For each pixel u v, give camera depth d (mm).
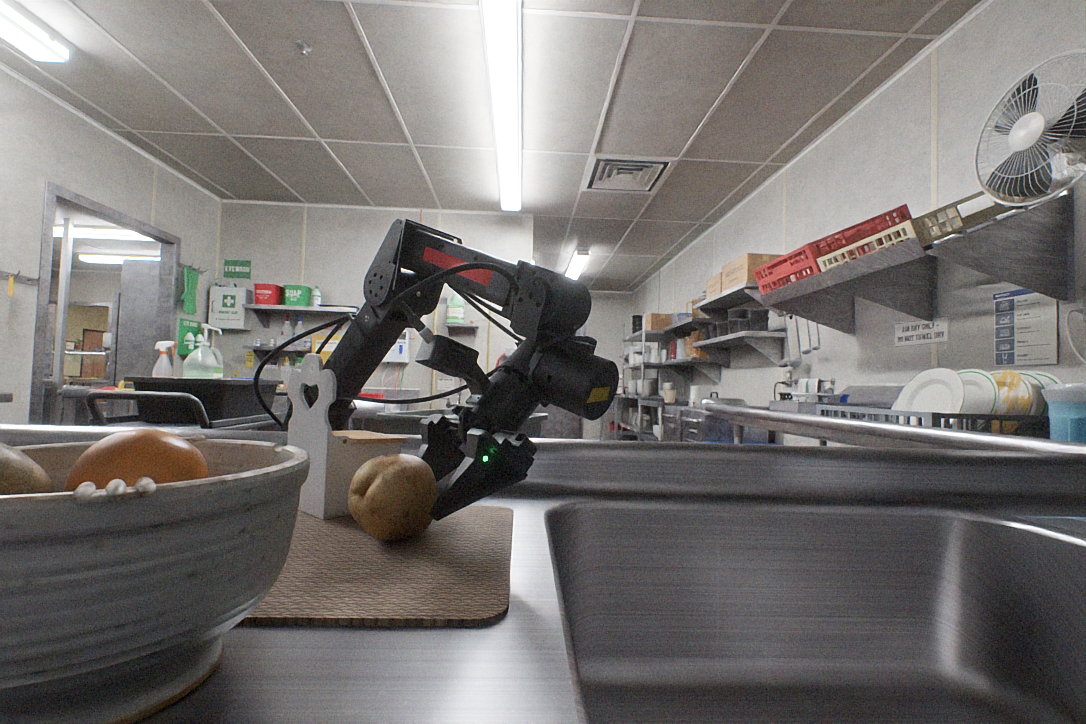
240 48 2334
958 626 584
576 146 3184
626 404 6353
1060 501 654
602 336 7888
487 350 4339
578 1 1984
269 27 2187
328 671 228
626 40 2194
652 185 3786
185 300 3863
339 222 4390
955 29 2053
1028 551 537
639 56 2302
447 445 503
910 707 545
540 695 215
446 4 2018
